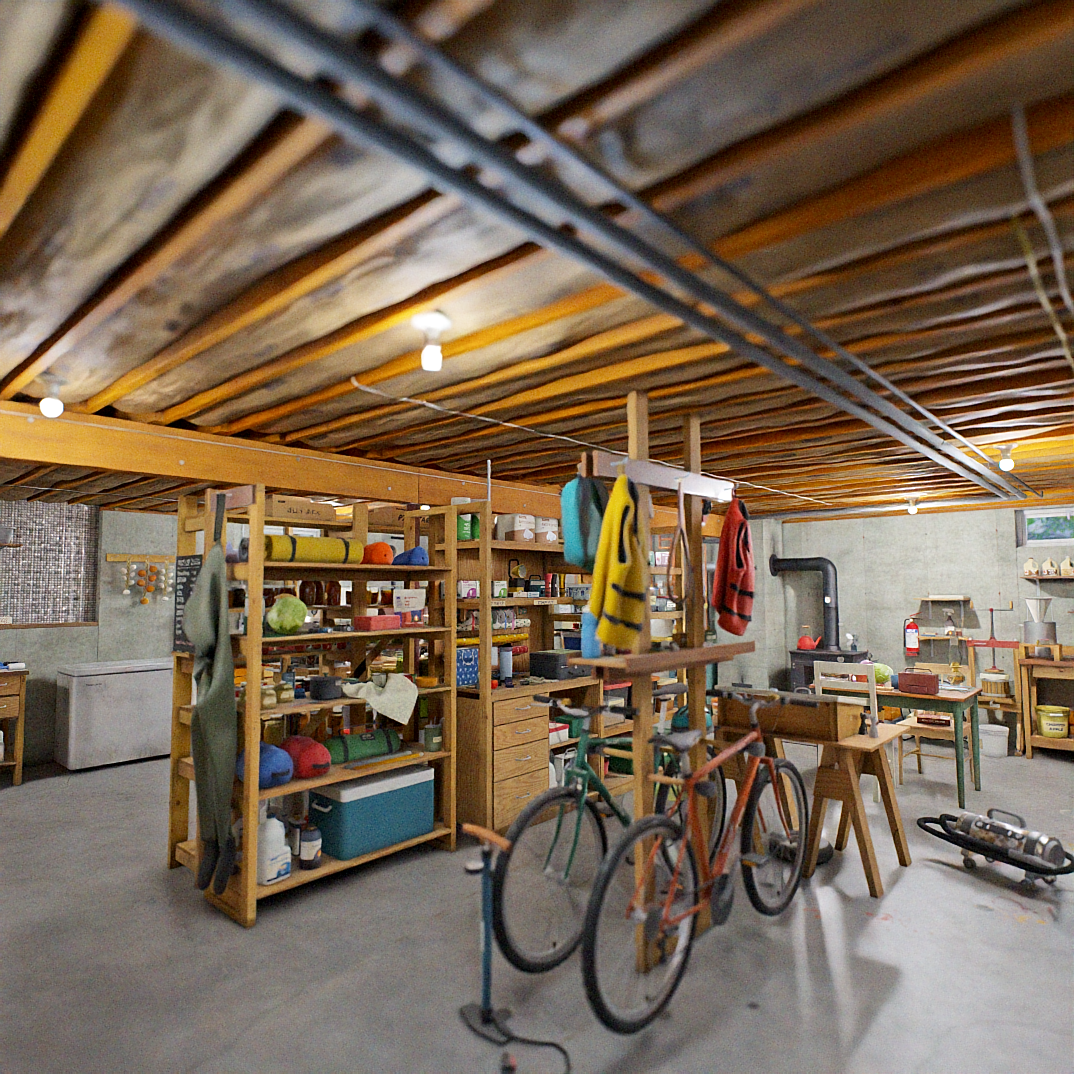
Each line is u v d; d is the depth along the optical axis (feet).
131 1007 8.089
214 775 10.006
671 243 5.177
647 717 9.017
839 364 8.101
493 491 16.208
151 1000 8.225
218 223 5.192
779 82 3.572
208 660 10.432
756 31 3.234
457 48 3.377
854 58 3.420
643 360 8.273
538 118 4.025
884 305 6.470
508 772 13.605
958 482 17.354
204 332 7.159
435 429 11.445
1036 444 13.023
